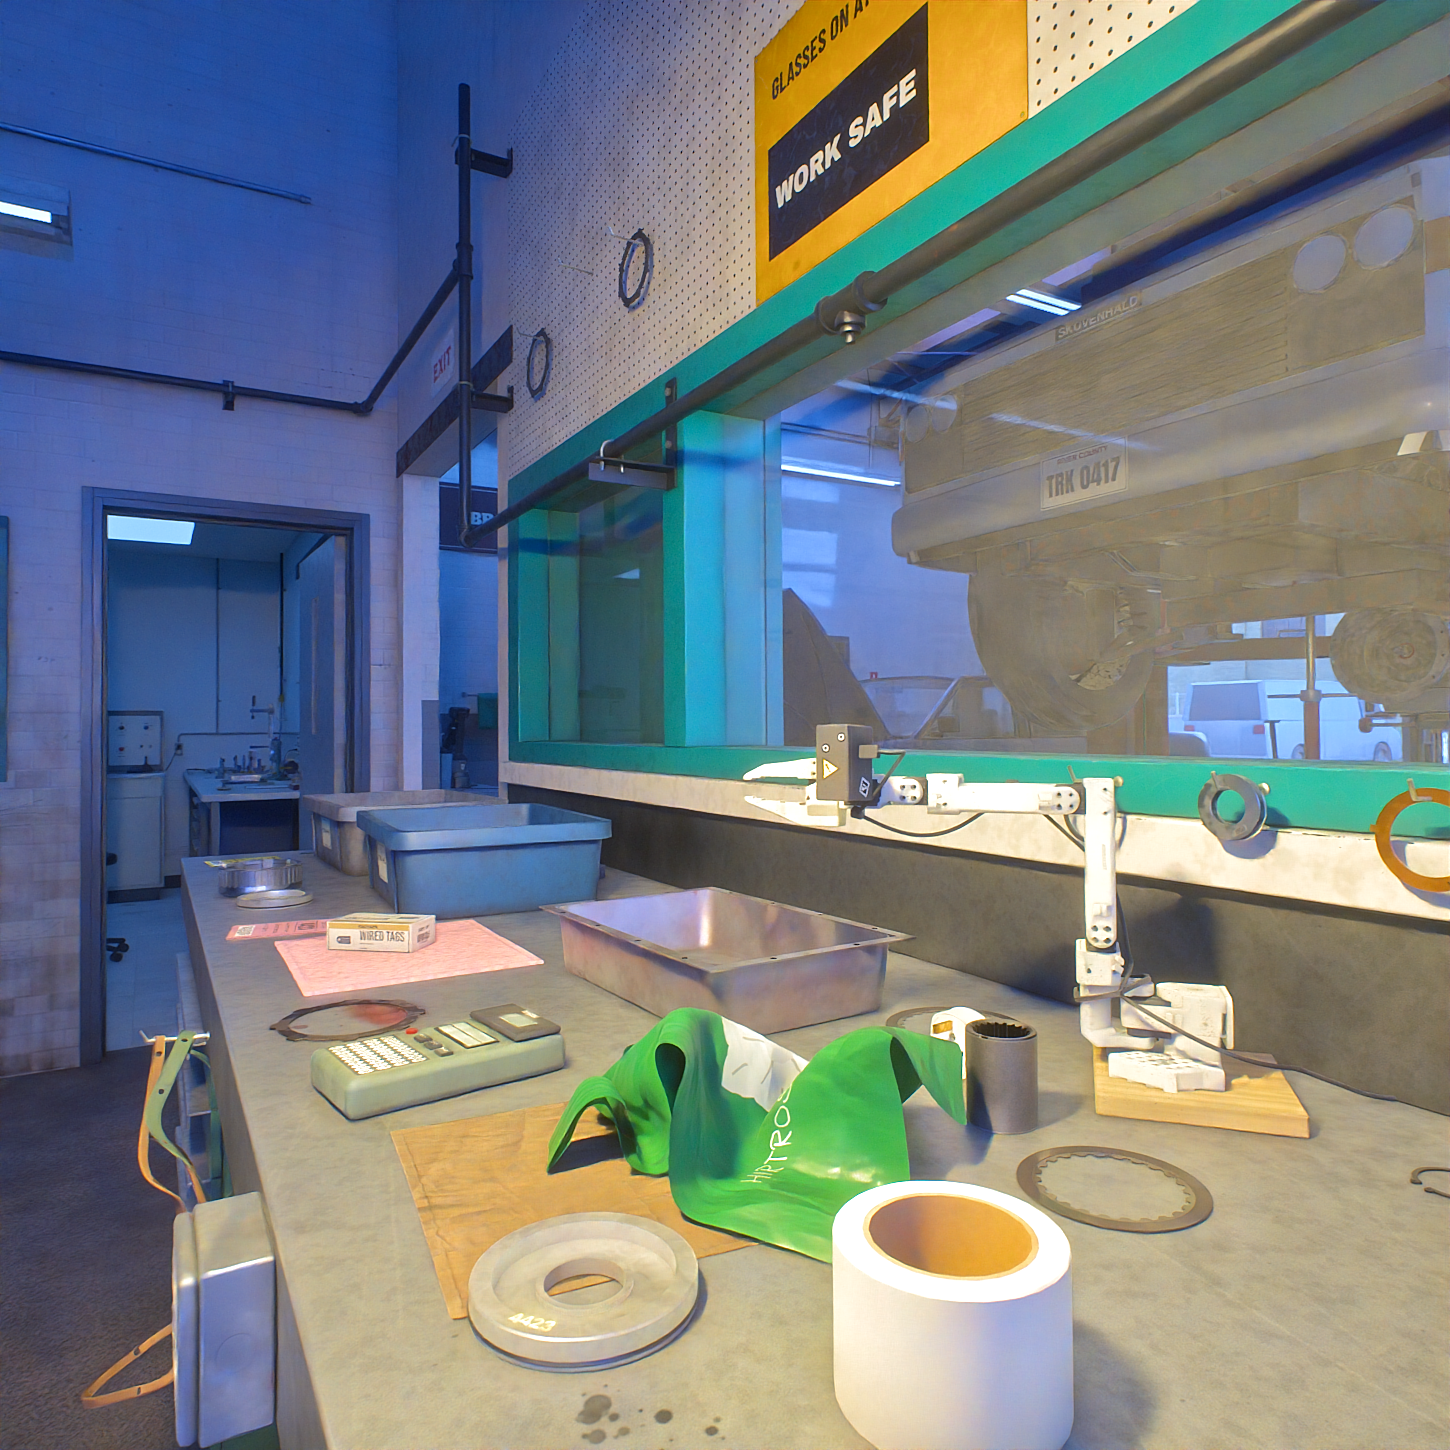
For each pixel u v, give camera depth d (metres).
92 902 3.648
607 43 2.304
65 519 3.636
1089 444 2.862
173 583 7.748
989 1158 0.721
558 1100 0.839
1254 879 0.905
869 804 0.904
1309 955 0.884
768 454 2.039
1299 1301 0.540
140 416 3.762
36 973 3.568
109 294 3.718
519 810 2.155
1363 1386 0.471
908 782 0.902
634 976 1.112
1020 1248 0.479
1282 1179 0.685
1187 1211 0.638
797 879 1.582
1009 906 1.193
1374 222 2.183
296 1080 0.891
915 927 1.339
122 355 3.736
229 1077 0.977
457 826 2.092
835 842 1.495
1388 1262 0.579
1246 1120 0.763
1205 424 2.478
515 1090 0.863
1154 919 1.021
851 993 1.066
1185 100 0.838
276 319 4.008
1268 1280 0.561
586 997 1.158
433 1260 0.586
